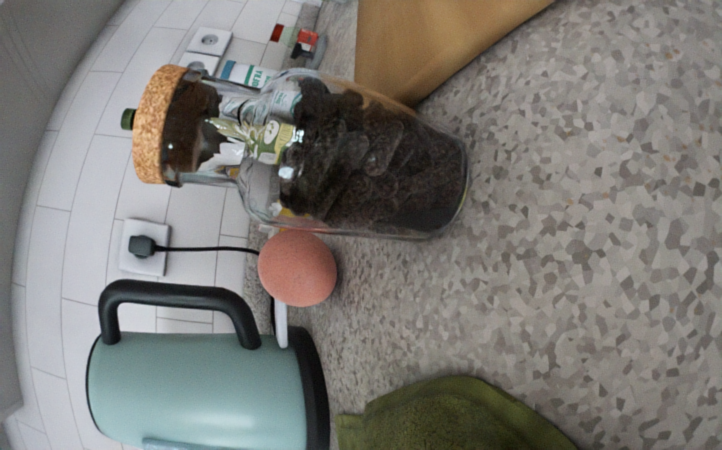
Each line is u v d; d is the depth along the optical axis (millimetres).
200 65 430
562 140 70
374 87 164
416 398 88
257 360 210
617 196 53
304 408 197
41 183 248
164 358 174
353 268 191
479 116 105
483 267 96
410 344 126
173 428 143
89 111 309
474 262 101
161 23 388
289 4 560
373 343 155
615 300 51
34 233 235
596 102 58
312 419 188
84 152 305
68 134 283
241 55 481
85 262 293
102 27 304
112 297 156
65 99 273
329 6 470
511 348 79
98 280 303
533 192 80
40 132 238
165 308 358
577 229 65
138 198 358
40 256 239
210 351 200
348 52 278
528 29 78
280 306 222
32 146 223
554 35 68
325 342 219
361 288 177
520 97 85
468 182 108
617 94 50
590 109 60
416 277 131
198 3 435
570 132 67
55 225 265
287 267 177
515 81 87
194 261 395
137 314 331
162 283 184
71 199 287
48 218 256
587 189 62
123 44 342
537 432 56
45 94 215
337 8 392
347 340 184
